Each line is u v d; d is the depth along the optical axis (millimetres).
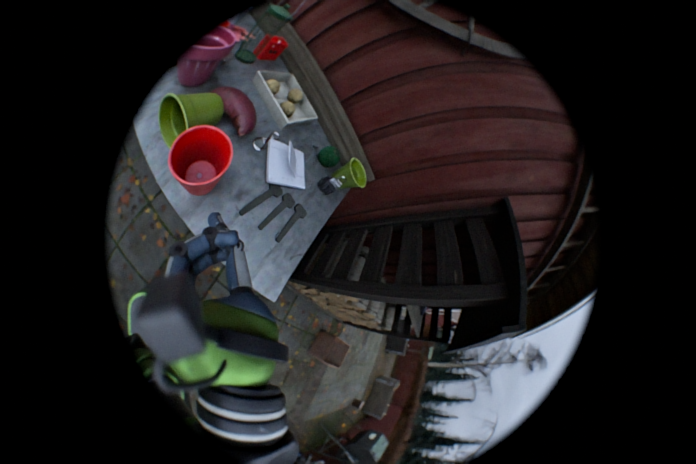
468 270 778
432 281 1025
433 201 582
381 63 234
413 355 4457
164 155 73
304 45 189
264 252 284
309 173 417
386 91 313
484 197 436
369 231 778
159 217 308
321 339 1308
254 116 193
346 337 1839
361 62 245
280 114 269
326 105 387
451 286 336
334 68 286
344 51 216
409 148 447
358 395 1950
